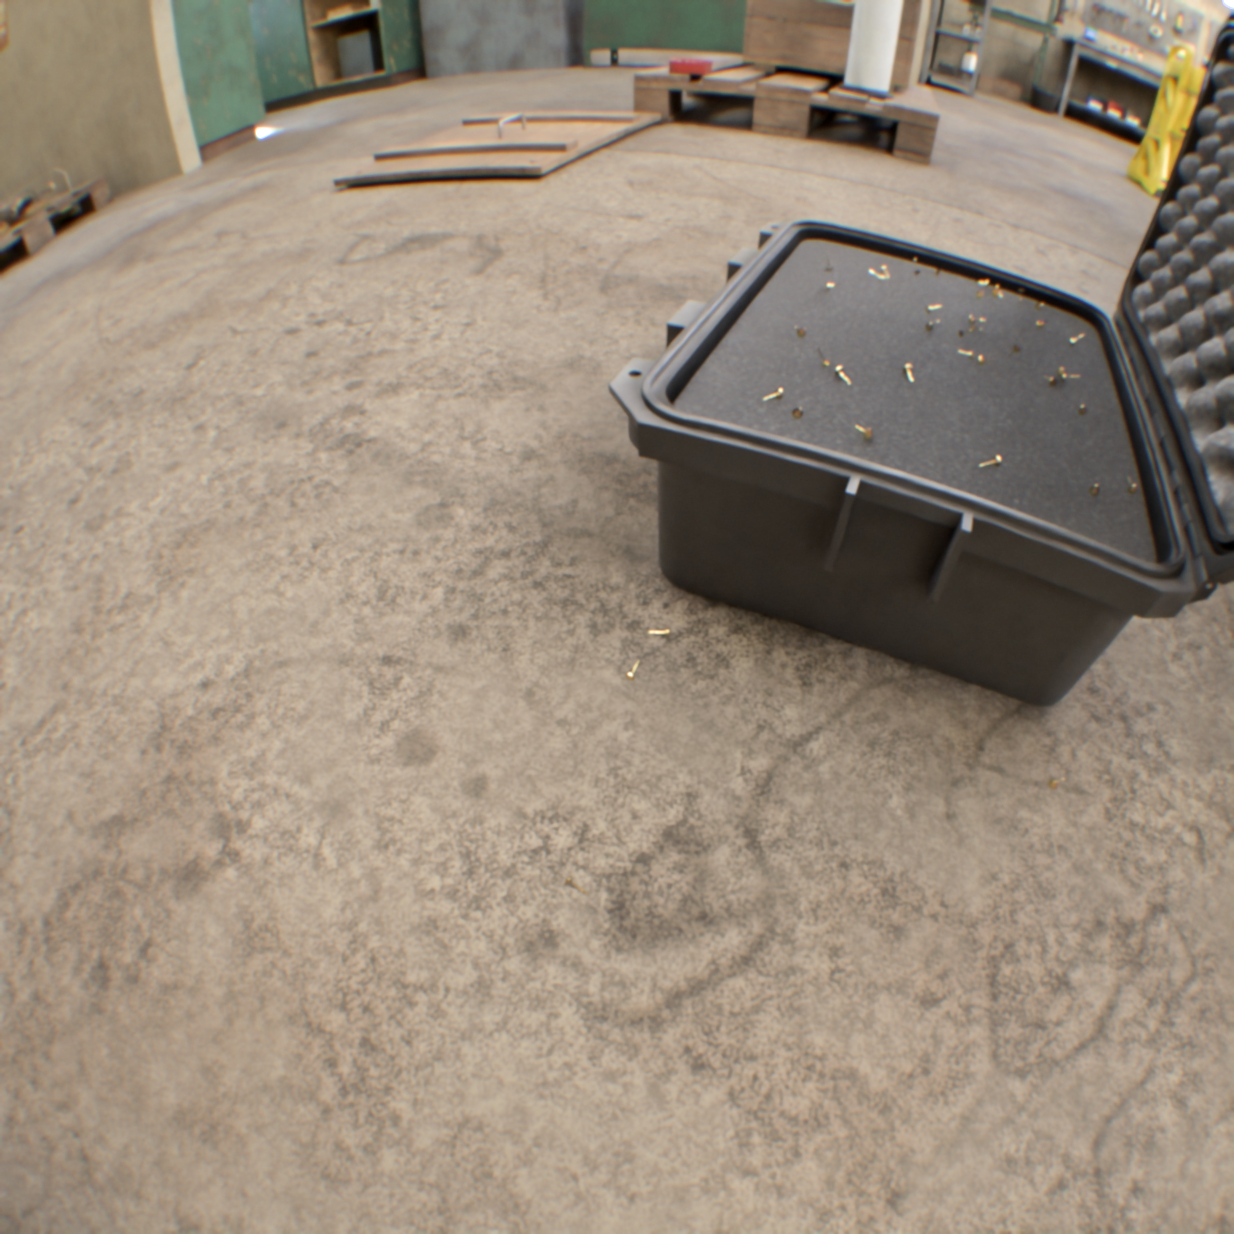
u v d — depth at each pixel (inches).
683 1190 9.96
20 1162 8.38
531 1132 10.38
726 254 30.24
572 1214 9.66
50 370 26.99
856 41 43.61
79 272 39.96
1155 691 15.96
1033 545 11.27
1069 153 81.27
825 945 12.35
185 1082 10.14
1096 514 12.36
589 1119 10.55
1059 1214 9.49
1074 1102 10.63
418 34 95.14
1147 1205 9.37
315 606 16.43
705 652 15.93
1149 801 14.15
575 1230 9.52
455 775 13.99
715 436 12.17
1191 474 12.20
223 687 14.99
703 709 15.08
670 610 16.59
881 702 15.36
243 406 22.12
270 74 95.21
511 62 98.01
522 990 11.71
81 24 33.67
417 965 11.83
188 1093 10.03
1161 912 12.67
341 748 14.22
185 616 16.23
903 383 14.56
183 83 54.31
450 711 14.83
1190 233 12.96
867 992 11.87
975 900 12.86
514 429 20.69
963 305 17.83
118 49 41.77
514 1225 9.49
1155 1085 10.67
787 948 12.31
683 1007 11.67
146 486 19.58
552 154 40.29
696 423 12.16
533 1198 9.77
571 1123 10.50
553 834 13.38
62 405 24.05
